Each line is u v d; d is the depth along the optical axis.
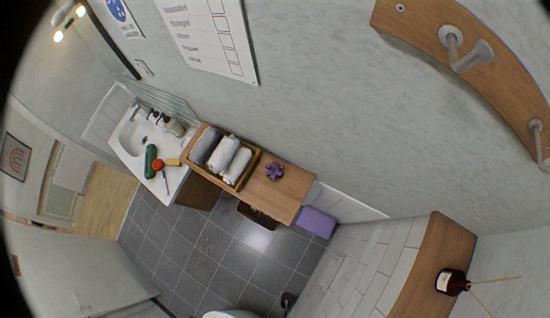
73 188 1.276
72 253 0.626
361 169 0.413
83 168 1.420
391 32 0.109
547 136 0.051
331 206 0.951
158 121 0.668
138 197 1.586
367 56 0.161
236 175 0.557
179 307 1.272
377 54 0.153
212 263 1.432
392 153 0.294
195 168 0.614
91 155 0.901
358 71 0.187
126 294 0.878
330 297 0.766
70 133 0.621
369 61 0.166
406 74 0.154
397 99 0.191
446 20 0.070
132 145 0.956
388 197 0.474
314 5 0.130
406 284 0.334
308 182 0.602
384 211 0.601
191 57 0.288
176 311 1.254
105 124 0.959
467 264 0.322
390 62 0.153
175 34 0.229
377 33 0.130
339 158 0.421
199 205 1.037
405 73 0.154
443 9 0.063
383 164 0.342
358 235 0.912
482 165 0.177
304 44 0.185
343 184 0.567
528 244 0.146
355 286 0.608
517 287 0.123
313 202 1.107
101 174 1.659
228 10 0.159
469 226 0.338
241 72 0.279
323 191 0.751
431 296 0.306
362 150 0.340
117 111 1.034
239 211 1.347
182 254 1.441
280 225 1.542
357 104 0.239
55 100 0.370
